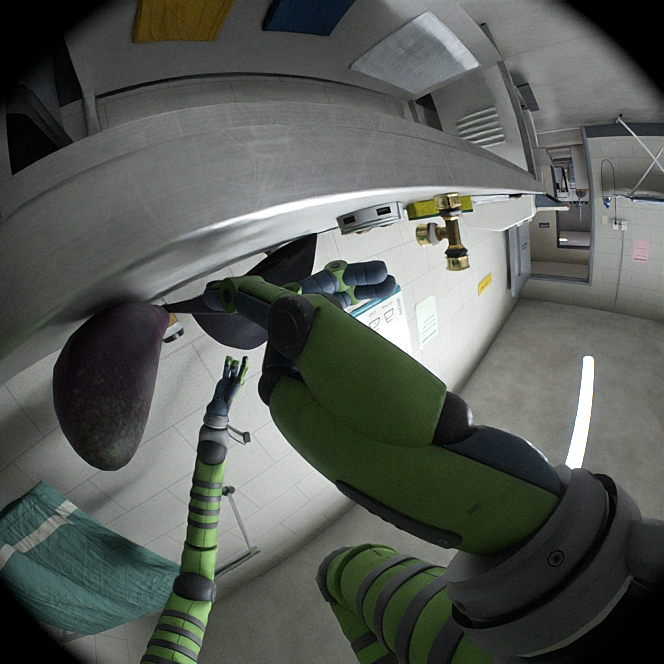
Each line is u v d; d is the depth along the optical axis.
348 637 0.140
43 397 0.333
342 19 0.260
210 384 0.657
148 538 0.552
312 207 0.086
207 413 0.487
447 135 0.196
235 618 0.690
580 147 1.673
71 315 0.050
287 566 0.999
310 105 0.105
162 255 0.057
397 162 0.103
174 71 0.281
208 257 0.124
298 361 0.068
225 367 0.480
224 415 0.503
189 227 0.059
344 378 0.057
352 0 0.193
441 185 0.132
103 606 0.196
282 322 0.072
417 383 0.055
